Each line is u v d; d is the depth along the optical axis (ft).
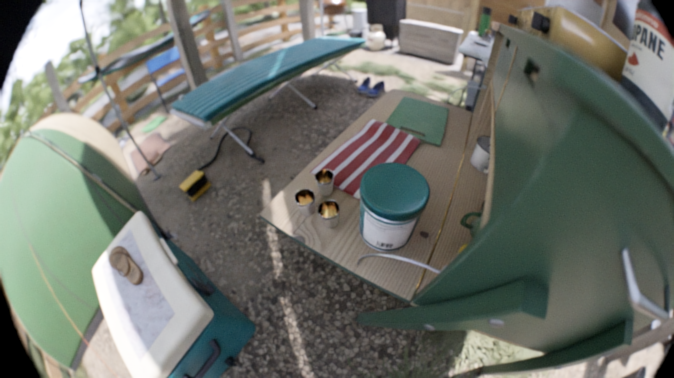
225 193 3.899
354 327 2.397
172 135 5.668
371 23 9.986
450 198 1.712
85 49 46.566
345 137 2.294
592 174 0.230
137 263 1.499
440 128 2.341
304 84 7.273
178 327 1.178
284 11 12.330
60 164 1.262
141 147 5.425
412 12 13.775
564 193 0.296
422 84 7.182
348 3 66.141
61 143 1.403
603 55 0.357
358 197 1.723
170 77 6.366
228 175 4.221
